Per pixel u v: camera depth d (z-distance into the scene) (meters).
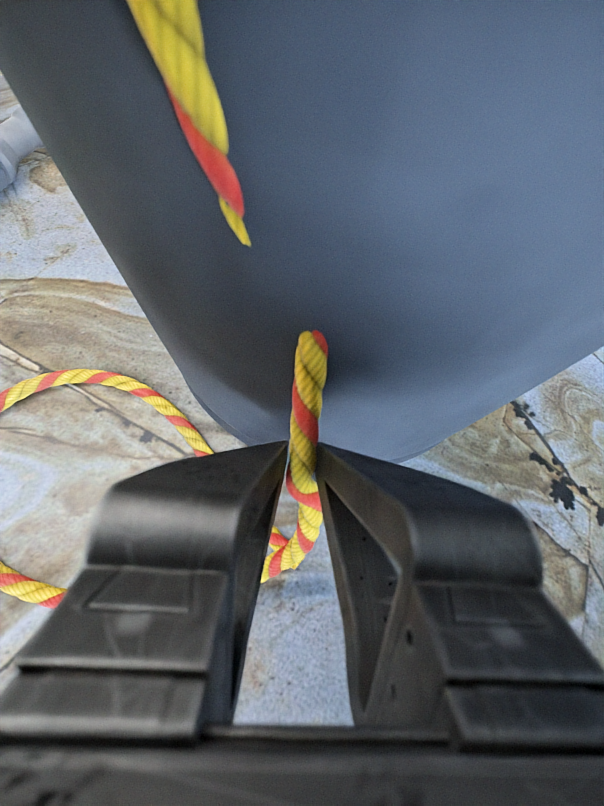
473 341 0.084
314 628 0.188
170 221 0.074
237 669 0.069
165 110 0.053
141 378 0.243
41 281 0.271
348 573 0.083
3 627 0.175
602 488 0.242
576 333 0.087
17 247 0.284
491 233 0.056
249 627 0.077
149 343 0.256
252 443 0.222
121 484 0.051
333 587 0.198
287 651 0.182
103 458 0.216
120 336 0.257
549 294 0.069
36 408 0.226
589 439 0.258
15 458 0.211
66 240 0.293
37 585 0.177
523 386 0.124
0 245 0.283
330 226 0.060
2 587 0.175
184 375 0.196
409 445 0.179
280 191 0.057
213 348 0.120
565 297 0.071
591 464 0.249
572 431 0.260
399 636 0.052
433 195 0.052
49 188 0.319
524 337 0.084
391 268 0.065
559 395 0.273
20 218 0.299
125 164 0.067
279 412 0.147
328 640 0.186
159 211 0.073
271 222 0.063
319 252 0.065
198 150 0.054
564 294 0.070
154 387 0.241
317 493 0.123
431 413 0.131
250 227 0.066
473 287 0.067
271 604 0.191
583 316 0.079
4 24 0.059
